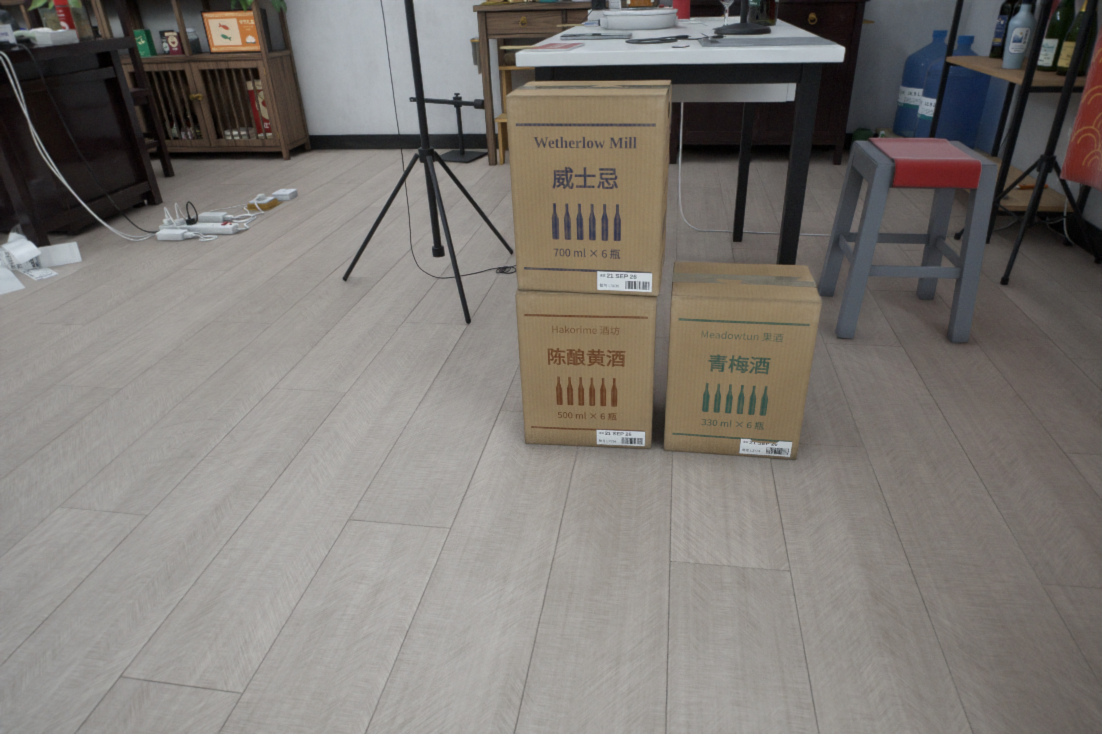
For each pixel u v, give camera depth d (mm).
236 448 1516
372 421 1594
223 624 1092
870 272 1805
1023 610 1065
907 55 3616
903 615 1066
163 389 1753
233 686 993
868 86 3715
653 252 1247
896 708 931
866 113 3780
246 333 2026
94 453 1515
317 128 4284
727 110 3536
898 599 1093
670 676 987
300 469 1442
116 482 1421
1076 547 1176
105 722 947
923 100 3186
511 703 958
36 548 1255
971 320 1802
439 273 2397
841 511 1277
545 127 1176
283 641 1060
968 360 1753
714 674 987
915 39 3575
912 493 1314
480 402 1651
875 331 1910
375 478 1408
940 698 941
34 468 1472
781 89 1581
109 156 3057
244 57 3834
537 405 1444
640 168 1180
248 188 3533
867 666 989
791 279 1338
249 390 1735
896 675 975
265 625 1088
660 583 1140
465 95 4057
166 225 2894
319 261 2543
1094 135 1933
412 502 1339
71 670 1023
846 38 3293
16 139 2725
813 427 1516
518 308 1342
